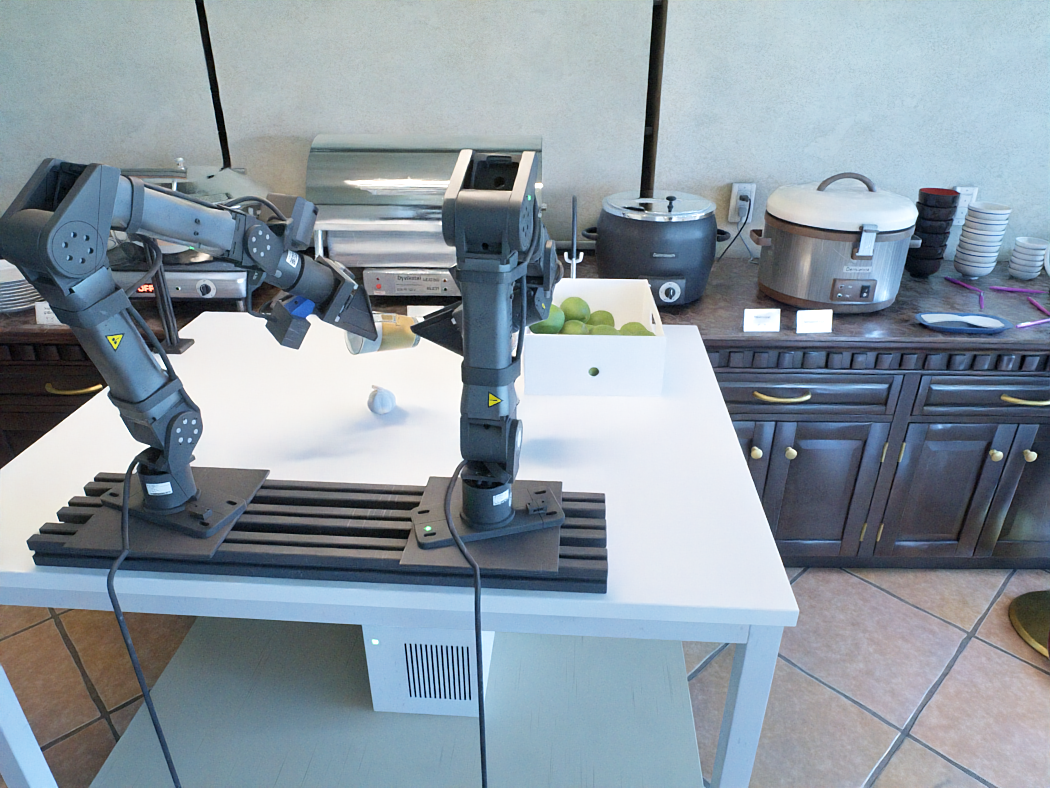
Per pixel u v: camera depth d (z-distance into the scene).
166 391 0.870
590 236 1.966
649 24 2.082
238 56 2.130
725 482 1.100
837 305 1.898
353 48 2.118
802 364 1.870
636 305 1.601
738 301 2.025
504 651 1.633
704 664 1.902
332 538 0.911
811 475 2.028
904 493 2.050
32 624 2.002
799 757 1.659
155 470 0.919
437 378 1.410
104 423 1.244
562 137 2.225
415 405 1.311
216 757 1.390
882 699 1.803
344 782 1.347
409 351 1.523
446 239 0.791
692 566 0.930
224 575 0.907
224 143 2.691
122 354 0.818
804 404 1.930
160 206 0.824
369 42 2.110
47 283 0.748
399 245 1.902
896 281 1.917
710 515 1.026
